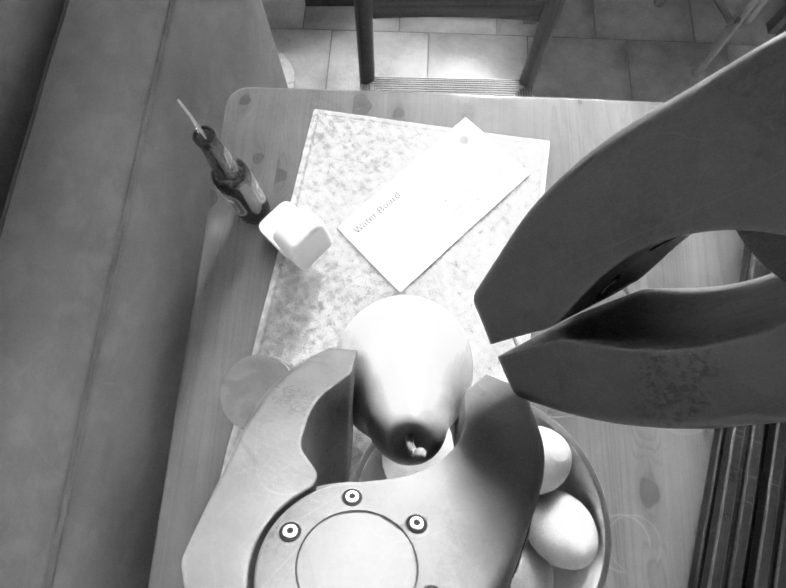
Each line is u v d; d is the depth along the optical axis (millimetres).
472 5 800
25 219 508
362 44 859
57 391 464
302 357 504
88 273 496
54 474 450
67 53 565
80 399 473
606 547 380
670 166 86
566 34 1504
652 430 480
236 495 107
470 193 545
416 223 537
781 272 87
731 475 439
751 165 78
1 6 548
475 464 121
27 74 600
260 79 934
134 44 568
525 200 544
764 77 74
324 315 516
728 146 79
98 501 482
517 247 118
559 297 111
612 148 93
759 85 75
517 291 122
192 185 656
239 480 111
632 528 457
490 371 495
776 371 81
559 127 573
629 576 447
